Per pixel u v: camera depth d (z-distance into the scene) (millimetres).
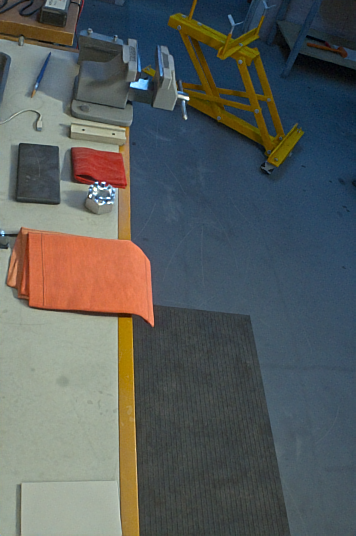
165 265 2095
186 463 1567
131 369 694
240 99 3223
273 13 3857
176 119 2845
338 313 2200
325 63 4110
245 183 2626
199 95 2810
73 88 1106
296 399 1845
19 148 908
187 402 1710
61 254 770
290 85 3596
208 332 1930
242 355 1904
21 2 1324
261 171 2742
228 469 1590
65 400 637
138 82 1075
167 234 2216
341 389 1933
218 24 3999
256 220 2453
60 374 658
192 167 2586
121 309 739
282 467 1650
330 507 1599
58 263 758
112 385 670
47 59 1150
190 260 2154
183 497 1493
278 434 1729
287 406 1815
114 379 677
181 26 2627
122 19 3558
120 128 1023
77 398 644
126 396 665
